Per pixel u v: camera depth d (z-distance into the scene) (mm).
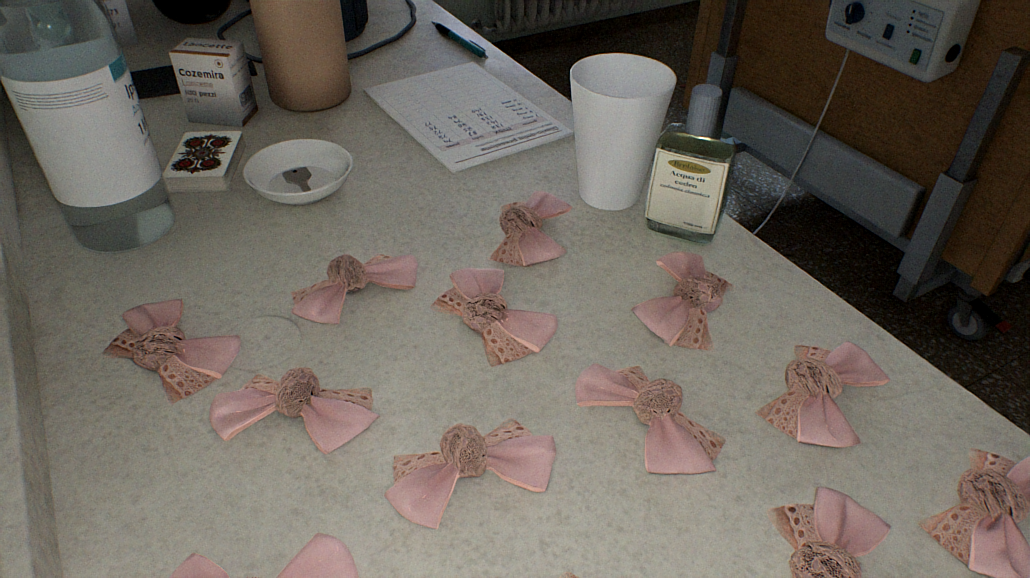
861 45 1595
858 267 2091
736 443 485
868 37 1571
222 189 703
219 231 654
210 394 510
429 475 442
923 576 416
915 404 513
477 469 446
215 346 528
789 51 1885
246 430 487
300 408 482
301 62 786
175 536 428
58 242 639
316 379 496
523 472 448
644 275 616
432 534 431
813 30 1804
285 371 528
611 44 3280
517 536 431
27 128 555
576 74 652
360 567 415
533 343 534
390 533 432
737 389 521
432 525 423
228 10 1060
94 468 463
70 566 413
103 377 521
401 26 1024
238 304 581
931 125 1618
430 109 829
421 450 477
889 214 1729
